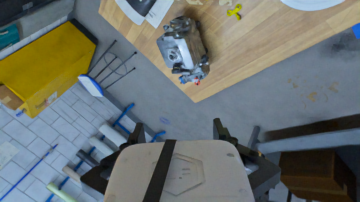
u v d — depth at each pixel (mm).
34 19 2024
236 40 642
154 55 891
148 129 3797
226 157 155
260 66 663
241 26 603
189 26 601
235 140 201
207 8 618
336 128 1763
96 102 3496
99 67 3171
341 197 1592
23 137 2843
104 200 128
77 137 3173
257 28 583
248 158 184
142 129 237
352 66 1369
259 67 667
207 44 709
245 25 594
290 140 1825
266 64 647
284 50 587
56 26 2453
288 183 1833
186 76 695
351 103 1546
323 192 1663
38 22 2112
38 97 2302
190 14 662
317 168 1632
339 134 1521
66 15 2448
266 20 555
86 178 174
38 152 2869
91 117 3375
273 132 2196
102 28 2459
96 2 2199
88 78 2106
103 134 3378
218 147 167
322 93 1607
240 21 594
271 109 1988
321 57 1427
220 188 127
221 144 170
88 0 2242
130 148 174
